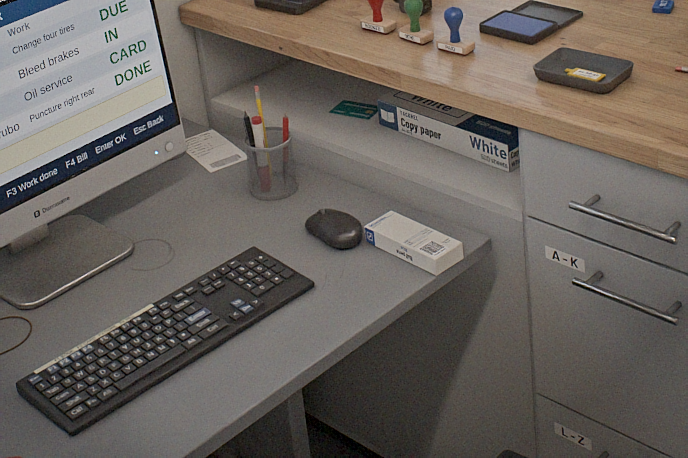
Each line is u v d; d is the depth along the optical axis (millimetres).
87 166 2032
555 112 1861
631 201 1812
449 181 2118
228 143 2373
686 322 1812
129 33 2061
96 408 1689
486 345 2169
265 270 1934
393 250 1962
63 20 1974
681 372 1850
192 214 2152
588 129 1809
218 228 2100
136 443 1633
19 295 1961
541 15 2191
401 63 2082
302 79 2559
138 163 2101
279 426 2470
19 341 1870
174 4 2443
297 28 2272
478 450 2279
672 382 1869
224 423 1649
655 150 1736
